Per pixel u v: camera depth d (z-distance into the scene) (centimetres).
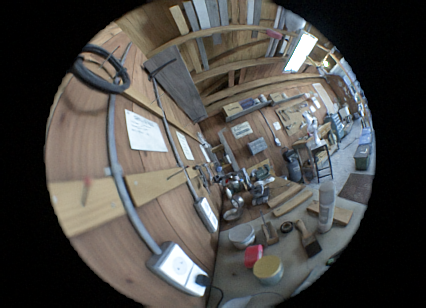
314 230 15.8
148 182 22.2
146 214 18.2
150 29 31.9
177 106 106.2
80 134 7.6
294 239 19.6
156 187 24.3
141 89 37.5
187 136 92.4
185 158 63.1
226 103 240.0
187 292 6.6
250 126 228.9
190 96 100.4
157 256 11.3
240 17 32.8
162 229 19.7
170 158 44.4
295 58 82.3
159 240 16.4
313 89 192.6
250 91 232.1
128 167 19.8
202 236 34.1
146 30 30.3
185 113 138.5
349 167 57.7
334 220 10.2
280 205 47.7
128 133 23.0
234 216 62.0
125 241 9.0
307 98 200.3
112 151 14.6
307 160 199.1
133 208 14.4
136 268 6.1
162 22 30.0
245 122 230.8
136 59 35.3
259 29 43.0
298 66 107.3
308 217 24.1
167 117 55.5
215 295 8.5
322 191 15.0
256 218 49.6
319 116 191.1
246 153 227.8
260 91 227.8
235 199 71.1
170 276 8.0
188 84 81.1
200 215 42.0
